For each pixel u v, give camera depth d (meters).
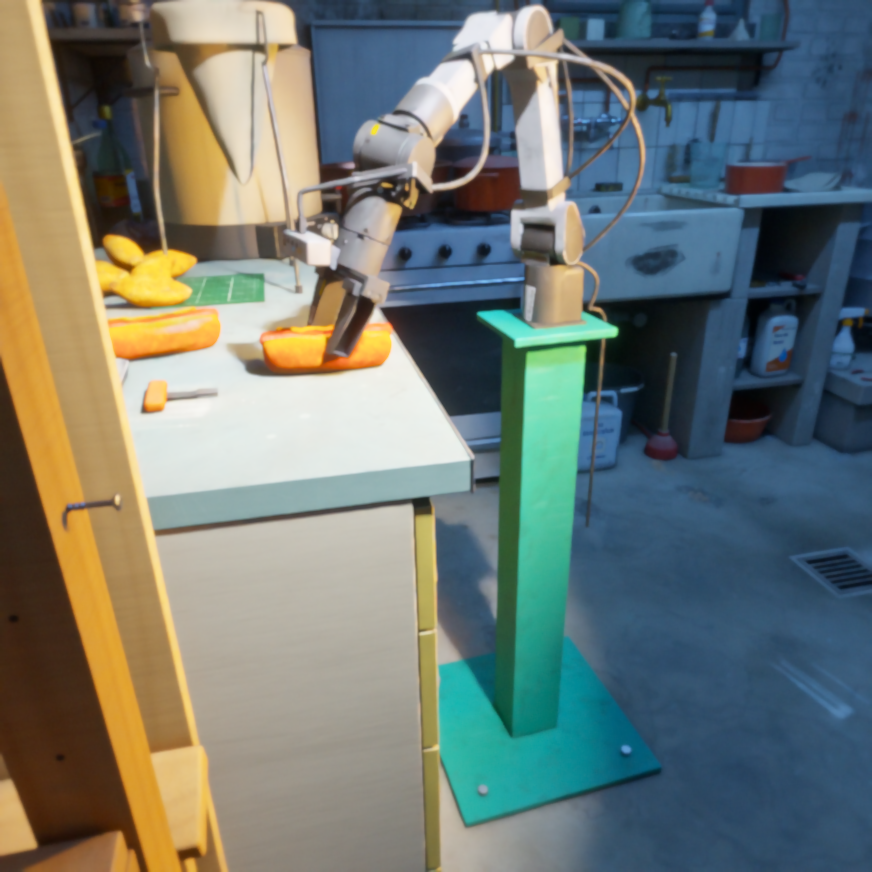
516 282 2.031
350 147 2.389
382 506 0.602
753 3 2.517
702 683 1.552
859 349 2.805
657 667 1.600
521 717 1.388
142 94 1.341
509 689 1.377
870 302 2.610
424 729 0.725
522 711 1.382
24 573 0.266
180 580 0.588
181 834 0.536
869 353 2.756
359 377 0.795
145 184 2.146
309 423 0.676
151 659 0.554
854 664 1.595
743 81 2.625
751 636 1.688
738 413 2.849
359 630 0.650
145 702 0.570
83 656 0.286
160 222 1.219
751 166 2.218
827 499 2.280
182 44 1.080
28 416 0.251
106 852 0.312
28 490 0.253
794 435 2.632
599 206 2.544
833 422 2.607
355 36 2.266
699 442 2.544
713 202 2.287
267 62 1.070
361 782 0.730
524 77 0.908
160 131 1.410
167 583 0.586
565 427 1.144
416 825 0.775
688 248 2.185
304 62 1.466
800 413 2.592
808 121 2.744
